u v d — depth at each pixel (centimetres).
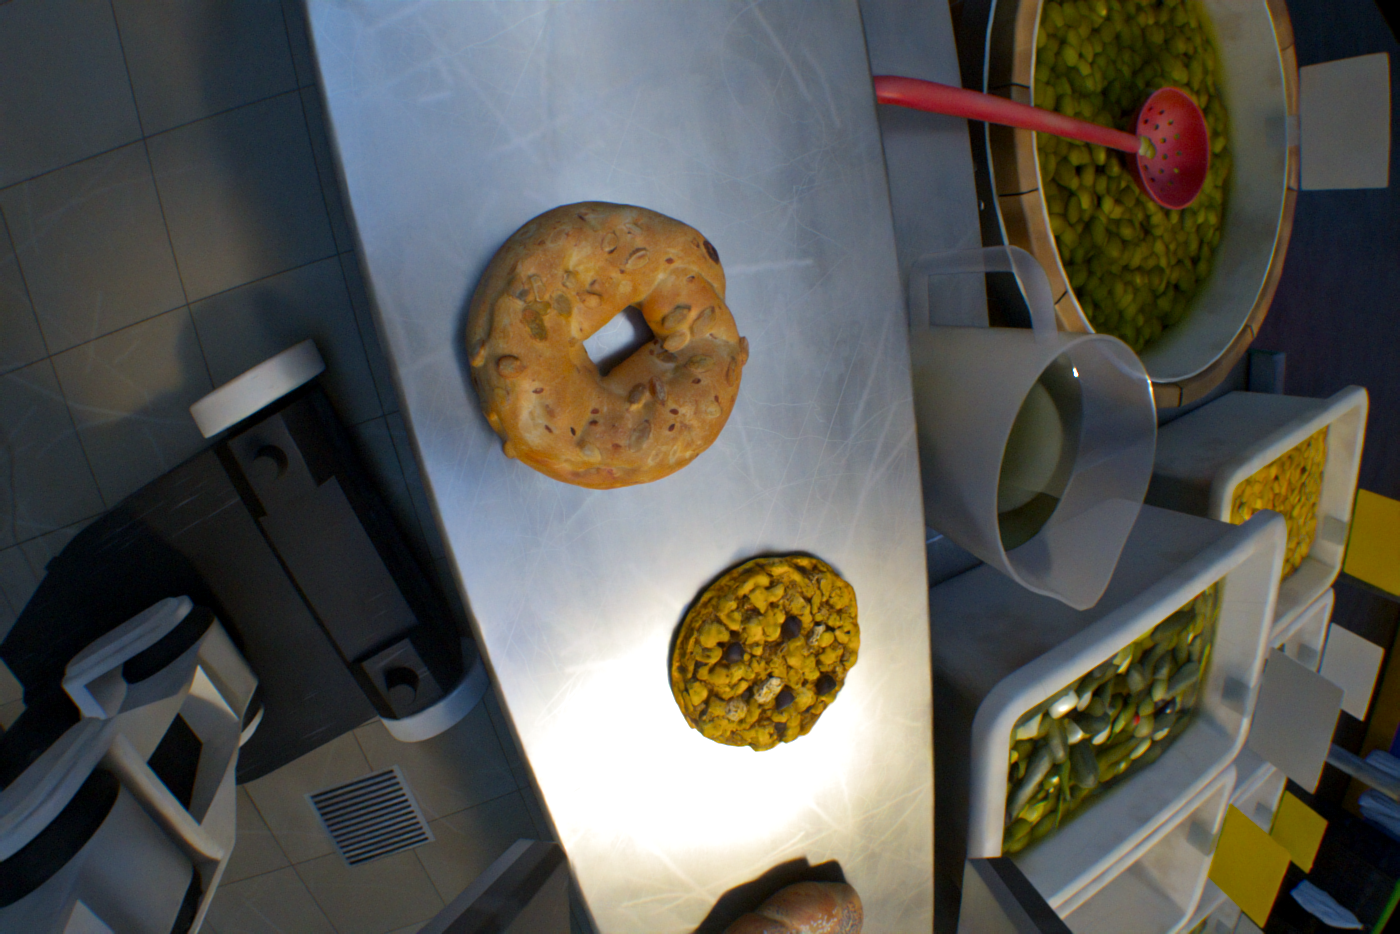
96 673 67.9
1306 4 157.9
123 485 92.5
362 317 100.1
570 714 26.7
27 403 84.1
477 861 131.1
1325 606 58.0
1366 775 79.7
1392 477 256.6
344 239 96.3
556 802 27.5
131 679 69.0
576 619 25.7
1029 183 38.6
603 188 22.2
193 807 58.7
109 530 79.1
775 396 26.2
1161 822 41.0
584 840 28.5
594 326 21.2
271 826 114.2
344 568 90.0
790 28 22.8
